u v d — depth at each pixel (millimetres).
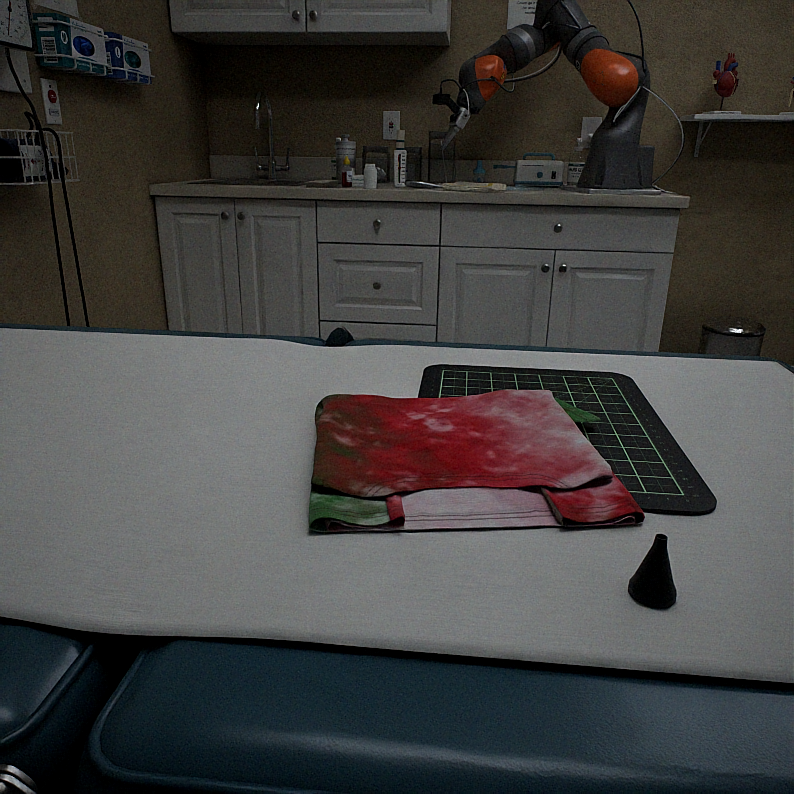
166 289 2620
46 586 361
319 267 2527
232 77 2902
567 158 2873
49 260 1904
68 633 338
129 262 2354
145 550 402
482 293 2498
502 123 2853
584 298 2465
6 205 1716
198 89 2864
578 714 289
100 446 529
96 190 2124
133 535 415
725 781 261
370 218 2446
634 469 499
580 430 567
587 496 449
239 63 2880
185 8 2534
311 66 2854
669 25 2667
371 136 2925
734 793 258
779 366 761
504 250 2435
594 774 264
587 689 303
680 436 567
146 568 385
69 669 320
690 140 2800
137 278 2417
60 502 444
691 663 313
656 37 2685
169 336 839
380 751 272
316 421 571
